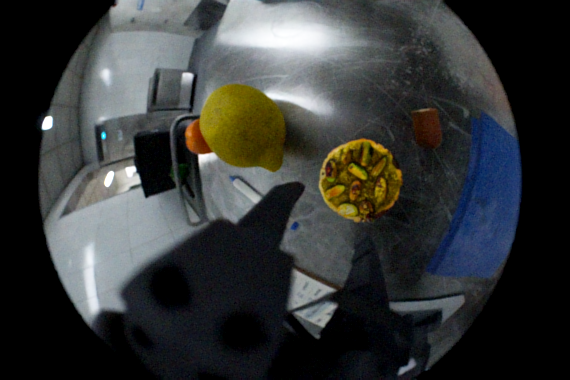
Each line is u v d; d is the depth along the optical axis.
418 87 0.052
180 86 1.681
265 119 0.088
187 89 1.829
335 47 0.079
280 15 0.088
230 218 0.259
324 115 0.109
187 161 0.559
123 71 0.800
